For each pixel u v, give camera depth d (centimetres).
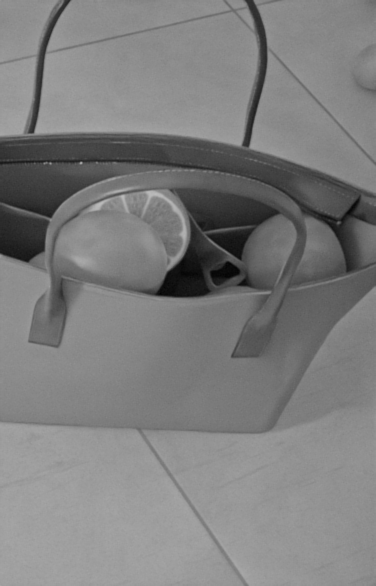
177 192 114.8
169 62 147.9
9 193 114.1
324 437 118.9
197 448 116.8
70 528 110.7
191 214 116.9
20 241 119.7
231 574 109.5
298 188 108.2
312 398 121.4
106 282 98.7
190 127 141.8
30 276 97.7
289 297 99.0
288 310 100.6
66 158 108.6
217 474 115.4
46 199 115.6
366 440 119.2
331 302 101.8
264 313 98.7
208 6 154.6
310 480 116.0
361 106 146.6
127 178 80.7
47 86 143.5
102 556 109.4
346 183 105.6
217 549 110.8
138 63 147.3
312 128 143.6
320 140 142.6
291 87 147.4
